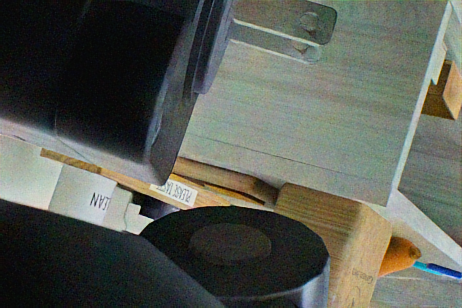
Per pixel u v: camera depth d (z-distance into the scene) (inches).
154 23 4.37
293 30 5.09
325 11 5.08
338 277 25.21
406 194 45.22
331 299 25.15
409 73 25.33
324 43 5.06
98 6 4.43
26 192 39.71
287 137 26.92
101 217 36.97
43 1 4.47
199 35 4.80
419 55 25.31
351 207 25.44
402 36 25.74
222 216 3.02
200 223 2.97
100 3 4.43
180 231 2.92
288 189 26.66
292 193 26.52
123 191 46.59
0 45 4.47
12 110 4.58
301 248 2.77
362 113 25.80
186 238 2.87
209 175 29.50
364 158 25.41
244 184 28.59
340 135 26.00
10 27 4.48
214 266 2.68
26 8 4.48
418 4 25.73
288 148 26.81
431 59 25.17
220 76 28.81
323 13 5.08
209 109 28.71
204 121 28.69
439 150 44.88
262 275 2.62
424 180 44.90
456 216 43.56
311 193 26.26
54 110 4.48
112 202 45.94
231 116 28.19
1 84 4.50
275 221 2.97
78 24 4.43
